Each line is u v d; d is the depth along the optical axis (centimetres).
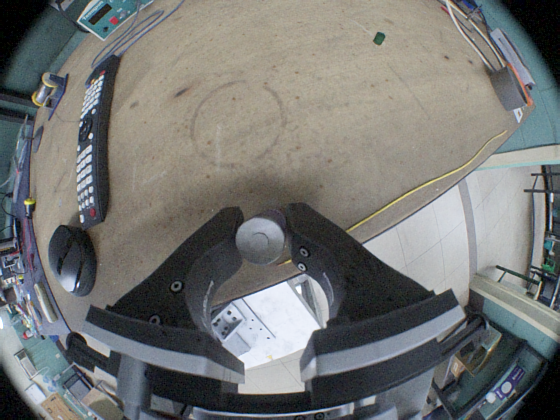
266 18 11.7
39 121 14.9
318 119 12.6
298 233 7.3
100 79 10.9
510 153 30.4
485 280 69.0
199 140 13.2
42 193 15.7
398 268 87.3
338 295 5.7
